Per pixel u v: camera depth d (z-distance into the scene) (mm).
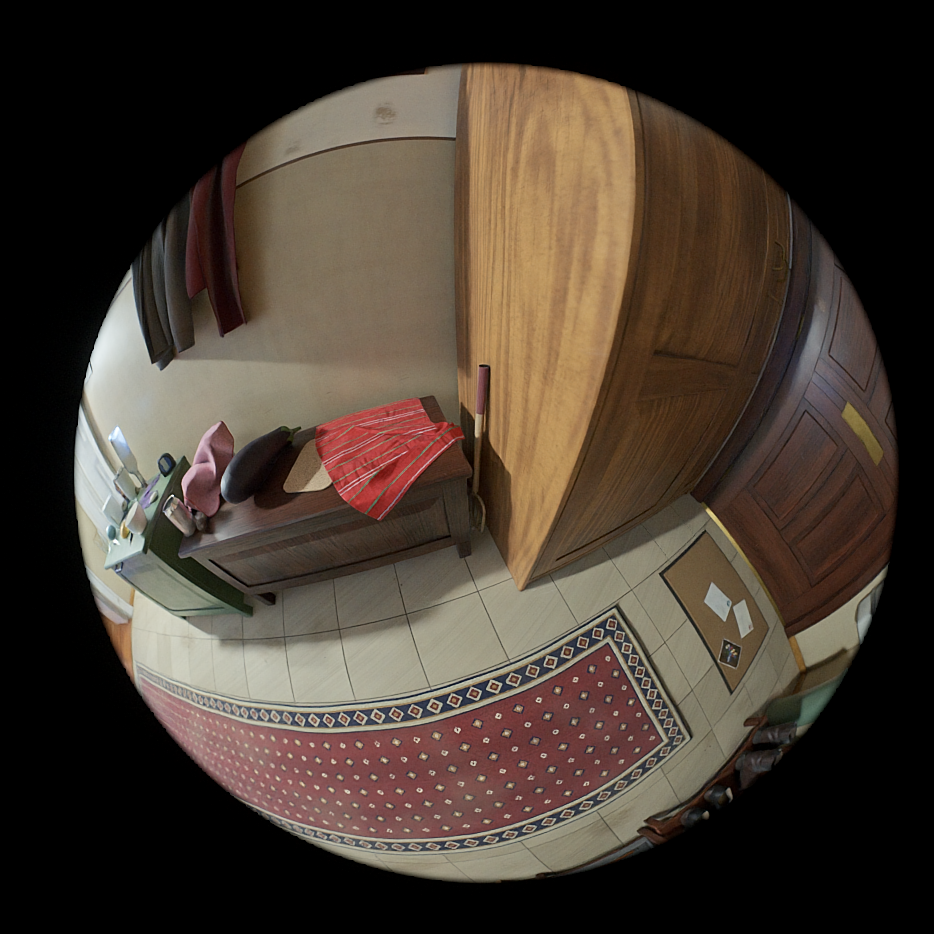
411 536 628
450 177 303
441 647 616
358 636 608
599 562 821
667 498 818
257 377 472
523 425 433
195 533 319
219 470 406
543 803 213
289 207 198
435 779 288
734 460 767
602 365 223
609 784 226
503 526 722
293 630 570
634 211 101
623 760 289
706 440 587
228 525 358
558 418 328
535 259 243
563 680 532
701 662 475
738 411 626
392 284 492
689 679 444
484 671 567
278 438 489
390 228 374
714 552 784
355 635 609
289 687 416
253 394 494
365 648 584
